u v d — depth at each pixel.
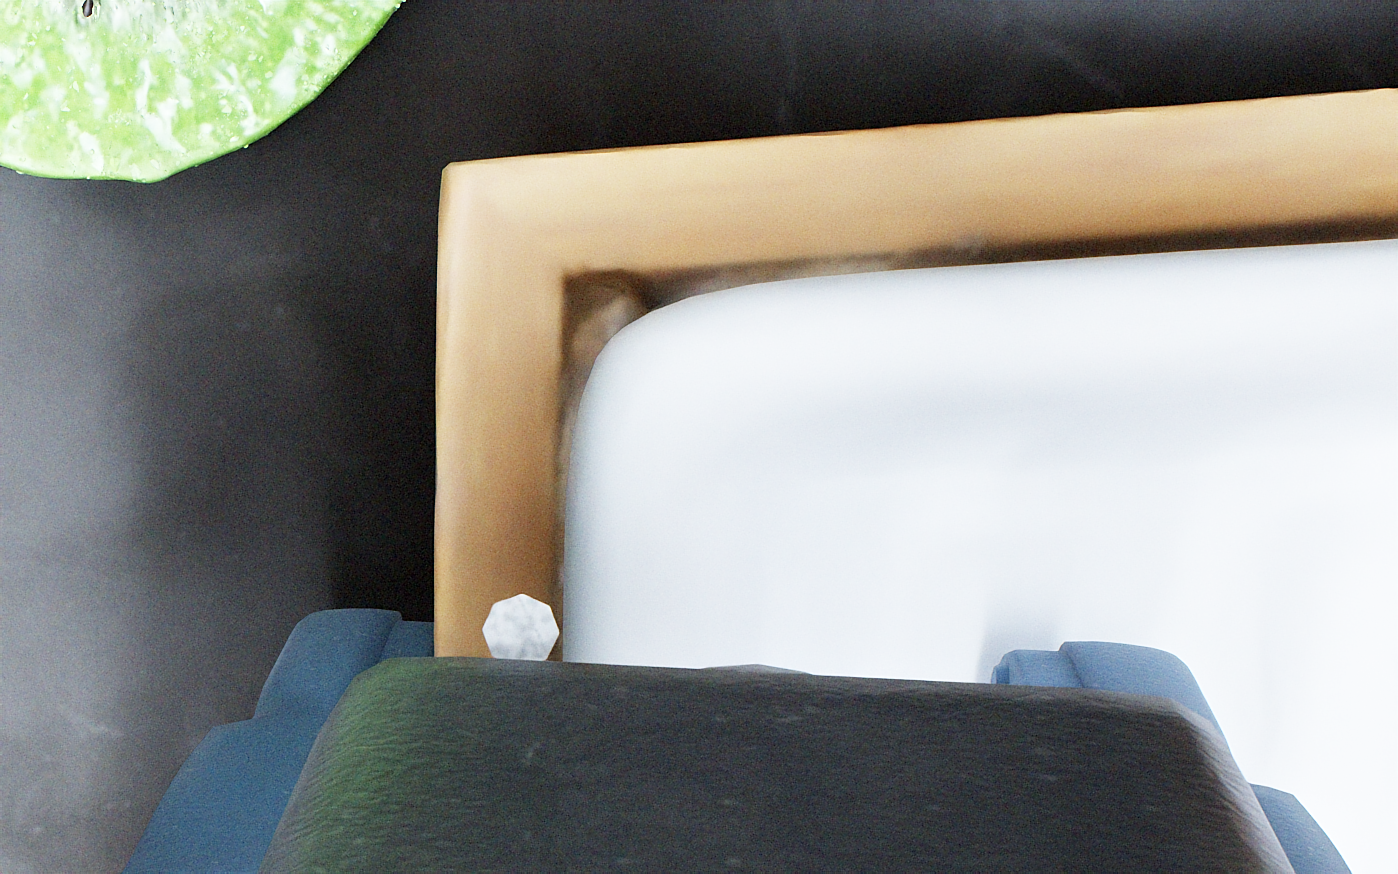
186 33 0.134
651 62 0.141
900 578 0.131
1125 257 0.101
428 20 0.139
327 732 0.059
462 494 0.115
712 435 0.101
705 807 0.051
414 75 0.141
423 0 0.139
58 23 0.134
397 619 0.135
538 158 0.108
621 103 0.142
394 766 0.055
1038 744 0.053
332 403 0.150
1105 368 0.099
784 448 0.106
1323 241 0.112
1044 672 0.120
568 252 0.110
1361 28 0.141
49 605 0.156
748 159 0.108
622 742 0.055
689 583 0.104
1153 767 0.052
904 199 0.109
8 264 0.145
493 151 0.143
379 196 0.144
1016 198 0.109
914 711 0.056
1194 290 0.098
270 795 0.109
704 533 0.104
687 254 0.110
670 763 0.054
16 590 0.155
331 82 0.136
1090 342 0.098
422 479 0.152
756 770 0.053
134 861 0.104
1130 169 0.109
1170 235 0.111
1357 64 0.142
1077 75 0.142
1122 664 0.119
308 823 0.053
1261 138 0.108
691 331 0.099
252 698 0.159
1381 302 0.098
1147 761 0.052
